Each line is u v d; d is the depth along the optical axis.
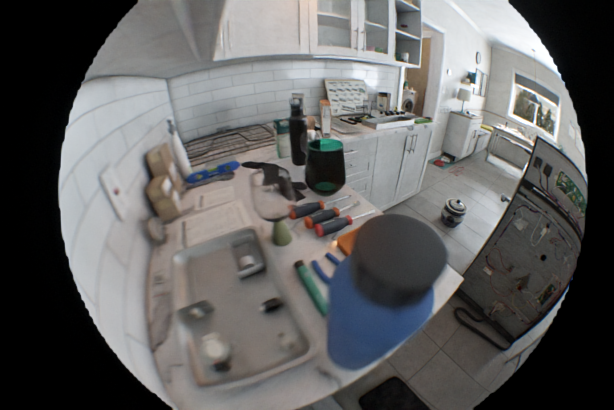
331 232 0.452
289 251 0.420
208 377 0.179
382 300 0.086
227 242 0.424
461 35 2.010
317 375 0.210
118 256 0.229
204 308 0.271
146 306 0.253
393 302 0.082
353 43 1.088
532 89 2.223
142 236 0.363
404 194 1.879
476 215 1.806
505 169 2.833
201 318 0.270
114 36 0.067
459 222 1.590
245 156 0.877
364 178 1.395
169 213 0.489
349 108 1.571
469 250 1.424
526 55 1.835
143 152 0.483
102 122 0.225
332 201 0.555
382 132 1.199
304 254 0.413
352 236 0.449
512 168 2.895
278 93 1.333
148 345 0.179
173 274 0.318
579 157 1.212
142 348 0.154
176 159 0.651
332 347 0.168
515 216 0.700
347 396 0.646
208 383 0.167
